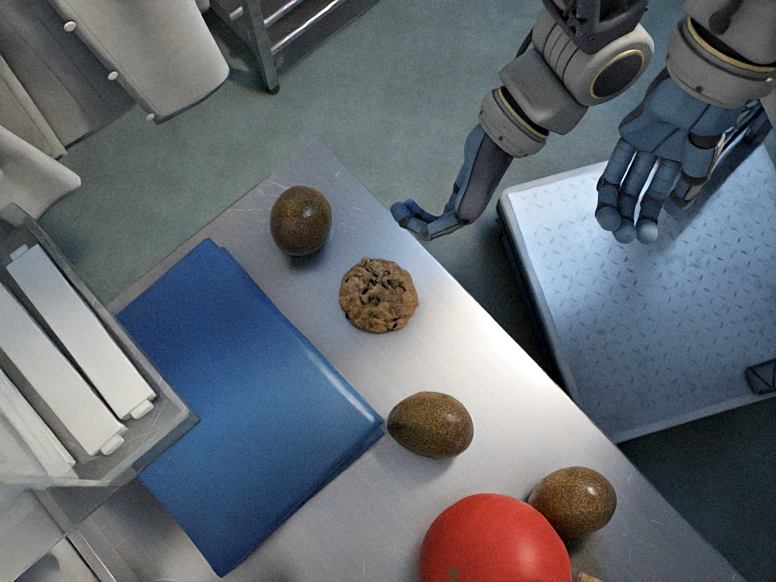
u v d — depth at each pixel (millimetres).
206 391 792
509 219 1630
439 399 783
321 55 1940
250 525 758
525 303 1696
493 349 864
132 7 888
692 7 400
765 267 1601
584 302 1580
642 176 523
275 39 1945
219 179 1848
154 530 811
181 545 807
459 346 865
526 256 1607
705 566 803
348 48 1946
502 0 1985
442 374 856
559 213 1632
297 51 1936
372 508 818
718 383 1535
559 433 839
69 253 1797
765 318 1572
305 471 770
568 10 527
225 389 794
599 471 829
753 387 1532
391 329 862
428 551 729
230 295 819
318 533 811
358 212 908
